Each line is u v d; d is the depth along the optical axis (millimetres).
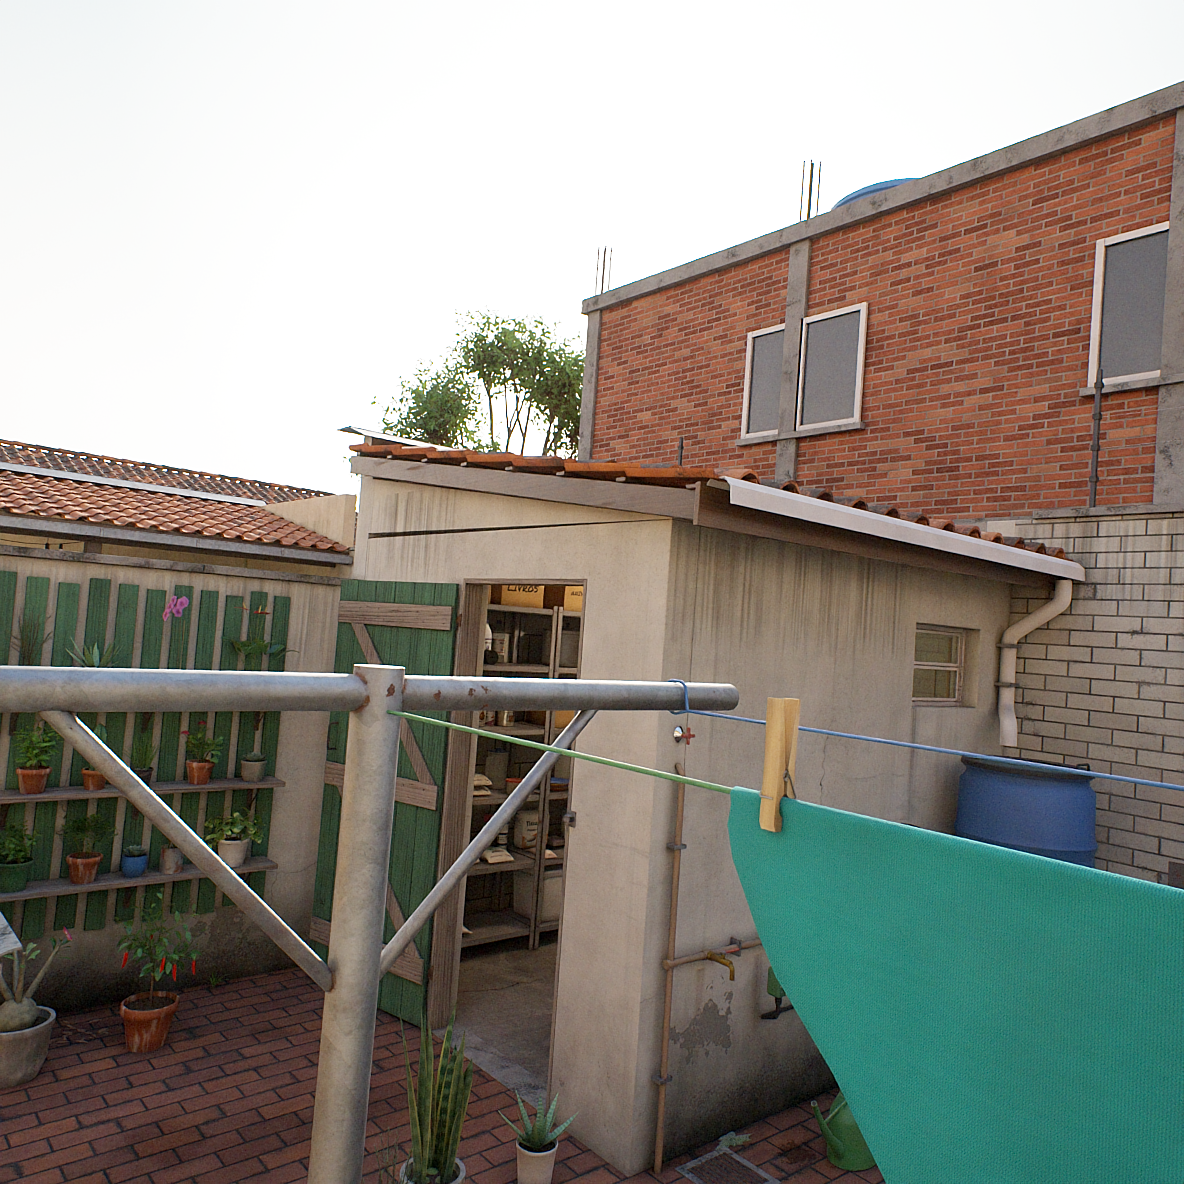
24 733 4030
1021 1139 404
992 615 4844
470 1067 2860
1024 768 4249
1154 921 374
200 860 774
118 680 725
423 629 4445
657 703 1098
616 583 3529
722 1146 3464
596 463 3474
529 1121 3228
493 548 4182
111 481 12269
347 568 11043
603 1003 3394
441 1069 3034
